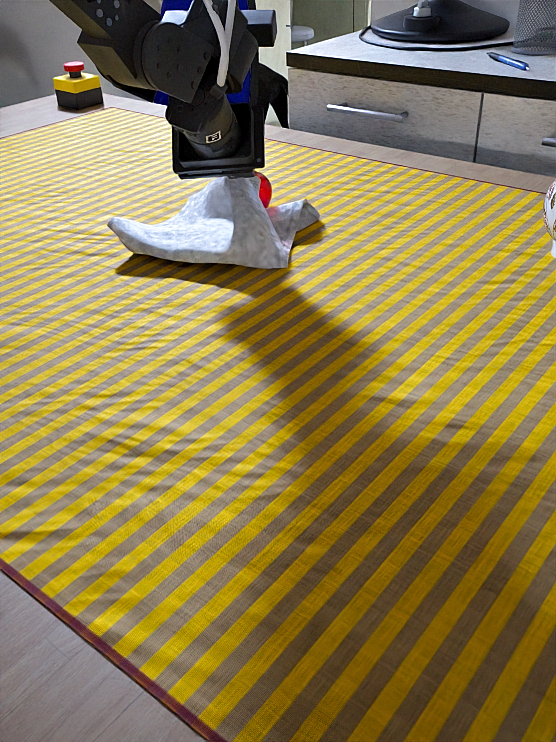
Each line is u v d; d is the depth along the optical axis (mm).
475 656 411
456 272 811
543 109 1117
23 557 484
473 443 564
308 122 1404
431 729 377
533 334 695
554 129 1121
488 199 990
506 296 760
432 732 376
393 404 610
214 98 708
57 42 2446
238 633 428
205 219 926
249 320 738
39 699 400
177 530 499
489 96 1160
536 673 401
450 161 1132
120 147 1252
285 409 610
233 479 540
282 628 430
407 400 614
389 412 601
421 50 1316
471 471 538
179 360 679
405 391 625
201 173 829
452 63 1218
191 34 655
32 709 395
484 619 431
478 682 398
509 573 458
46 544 493
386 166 1121
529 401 607
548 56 1230
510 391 620
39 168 1170
